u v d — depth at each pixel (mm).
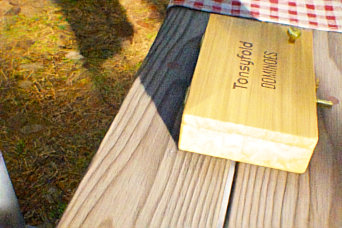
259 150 503
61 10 1568
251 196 485
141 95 587
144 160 507
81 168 1076
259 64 570
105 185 477
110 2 1640
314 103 524
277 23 751
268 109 509
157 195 474
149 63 638
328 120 586
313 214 476
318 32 742
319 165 527
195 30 712
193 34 703
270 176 508
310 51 602
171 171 499
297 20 760
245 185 495
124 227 443
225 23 633
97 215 450
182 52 665
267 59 579
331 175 518
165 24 716
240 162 519
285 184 502
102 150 512
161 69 631
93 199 463
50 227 950
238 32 620
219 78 541
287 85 544
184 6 753
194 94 516
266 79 549
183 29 710
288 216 471
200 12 753
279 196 489
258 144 498
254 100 518
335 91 632
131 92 589
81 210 452
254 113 502
